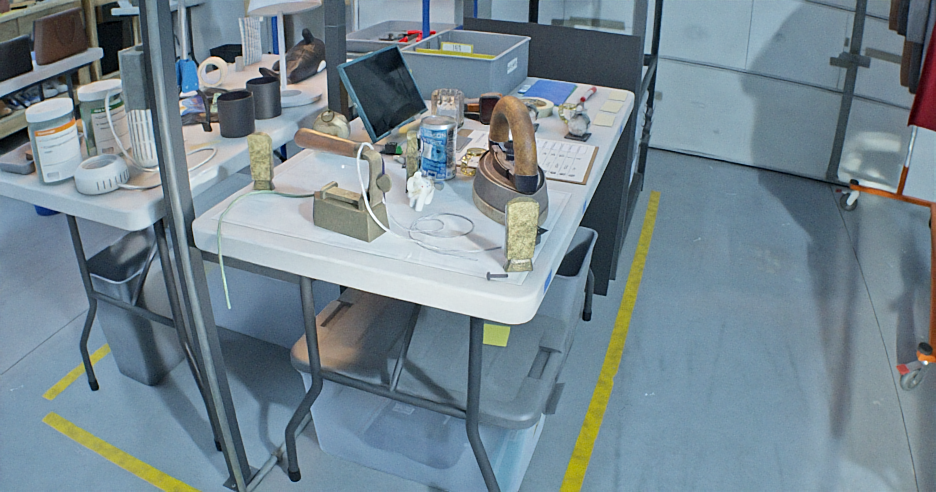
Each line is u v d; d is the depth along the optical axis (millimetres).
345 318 1577
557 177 1272
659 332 2080
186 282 1164
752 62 3173
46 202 1245
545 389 1354
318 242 1039
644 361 1949
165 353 1823
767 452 1575
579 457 1604
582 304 2229
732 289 2309
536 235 943
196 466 1540
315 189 1218
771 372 1875
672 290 2306
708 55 3256
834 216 2896
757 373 1875
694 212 2891
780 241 2652
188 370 1878
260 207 1149
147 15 931
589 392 1829
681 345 2016
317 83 1911
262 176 1199
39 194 1245
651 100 2906
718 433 1655
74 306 2149
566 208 1159
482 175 1128
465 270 966
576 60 2043
